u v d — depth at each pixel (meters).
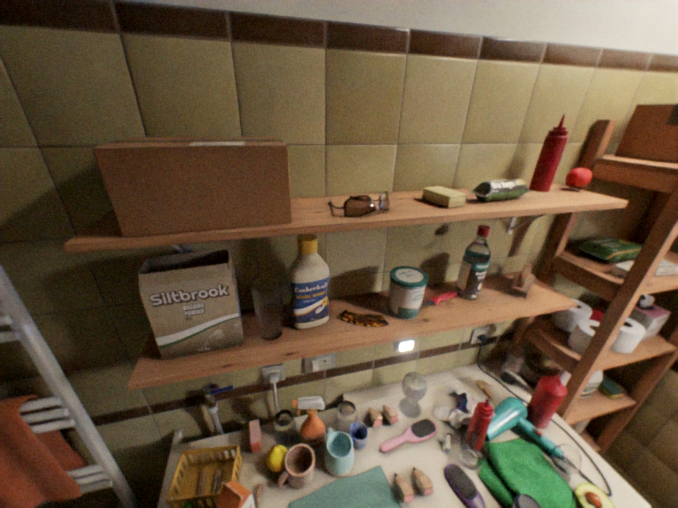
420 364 1.223
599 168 0.908
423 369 1.244
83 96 0.566
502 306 0.913
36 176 0.603
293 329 0.800
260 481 0.886
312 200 0.737
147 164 0.466
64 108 0.567
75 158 0.606
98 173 0.629
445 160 0.831
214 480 0.881
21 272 0.675
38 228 0.645
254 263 0.819
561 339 1.139
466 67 0.730
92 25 0.526
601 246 1.021
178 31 0.560
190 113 0.623
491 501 0.850
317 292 0.761
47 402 0.724
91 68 0.551
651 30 0.825
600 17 0.770
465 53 0.715
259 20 0.584
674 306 1.150
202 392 0.980
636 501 0.856
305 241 0.693
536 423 1.045
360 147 0.751
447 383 1.220
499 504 0.844
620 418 1.322
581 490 0.846
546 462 0.936
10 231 0.634
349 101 0.695
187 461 0.904
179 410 0.990
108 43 0.542
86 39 0.532
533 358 1.298
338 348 0.745
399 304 0.825
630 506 0.845
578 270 1.000
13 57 0.518
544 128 0.868
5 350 0.746
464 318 0.856
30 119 0.561
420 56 0.693
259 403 1.075
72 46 0.532
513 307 0.909
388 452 0.968
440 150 0.813
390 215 0.640
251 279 0.839
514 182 0.750
